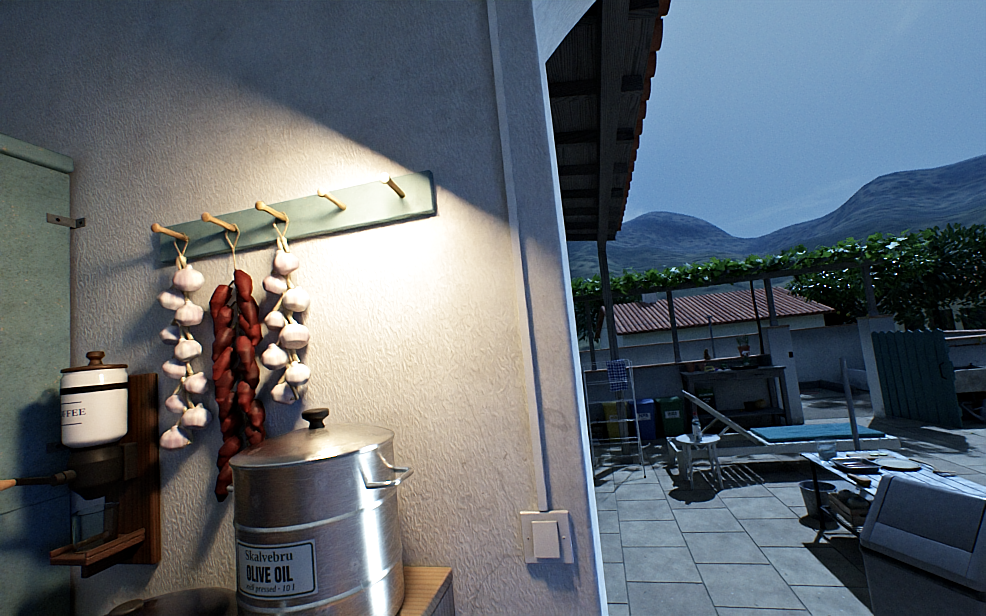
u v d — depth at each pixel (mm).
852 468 2596
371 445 595
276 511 532
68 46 1082
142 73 1017
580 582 708
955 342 5678
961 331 6844
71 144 1056
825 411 6608
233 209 927
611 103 1948
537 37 825
